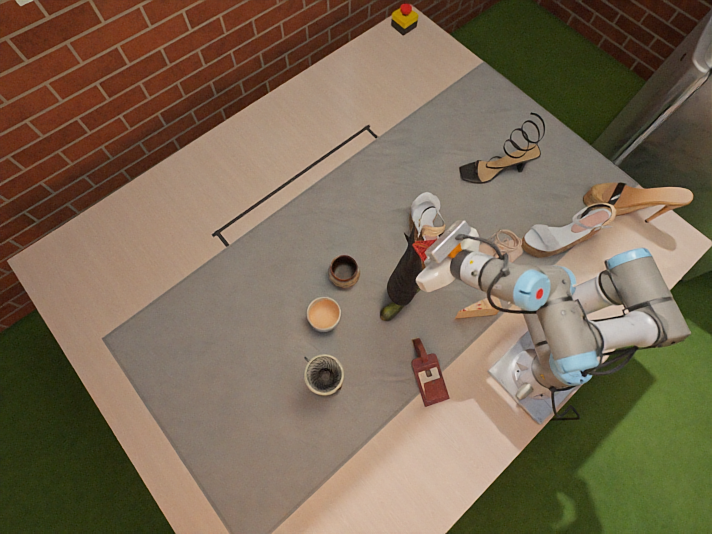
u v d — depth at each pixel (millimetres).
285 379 1130
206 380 1126
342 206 1318
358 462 1060
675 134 1489
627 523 1627
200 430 1082
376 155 1387
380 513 1020
